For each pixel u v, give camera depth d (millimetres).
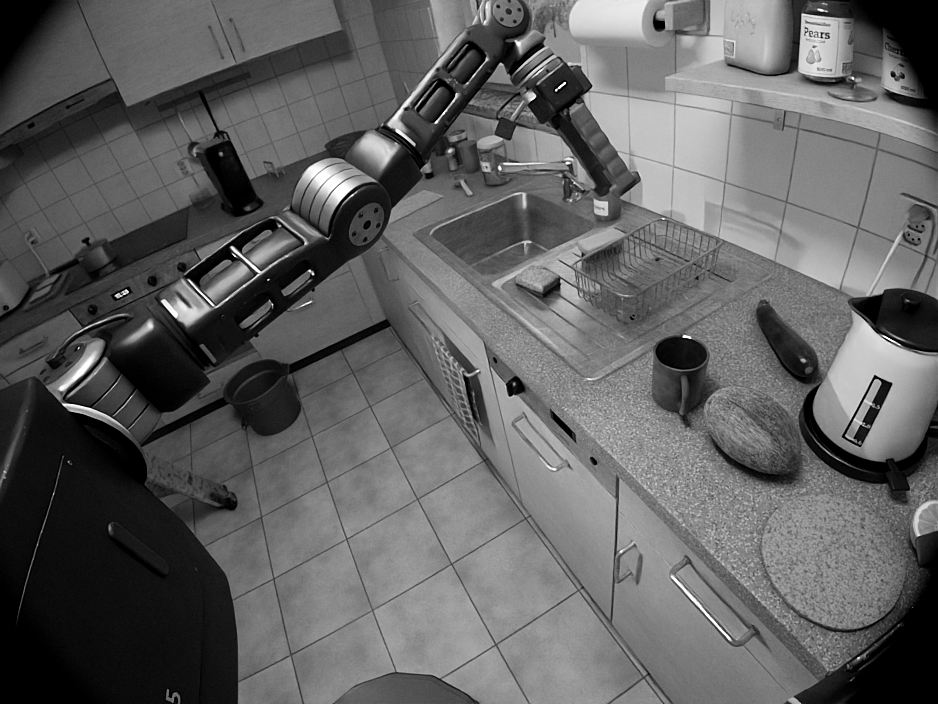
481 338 1027
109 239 2253
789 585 487
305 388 2427
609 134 1237
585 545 1097
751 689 629
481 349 1141
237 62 1872
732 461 636
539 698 1178
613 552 938
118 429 354
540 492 1255
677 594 739
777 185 869
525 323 973
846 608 447
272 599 1563
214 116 2212
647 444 692
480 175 1705
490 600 1419
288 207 540
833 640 434
